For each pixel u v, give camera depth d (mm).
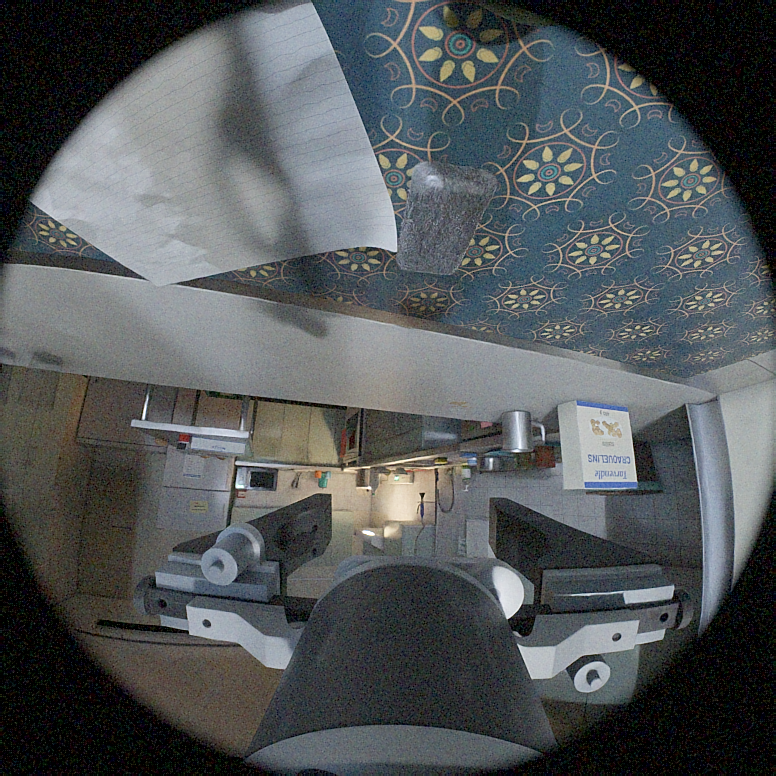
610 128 186
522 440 878
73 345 562
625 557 110
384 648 54
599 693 1103
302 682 52
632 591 94
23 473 2094
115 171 224
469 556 2453
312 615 80
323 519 173
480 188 216
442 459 2246
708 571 670
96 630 2745
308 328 481
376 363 605
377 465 3182
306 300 409
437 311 421
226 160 224
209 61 157
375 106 188
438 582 76
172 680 2242
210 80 168
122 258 327
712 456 739
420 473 3666
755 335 419
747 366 533
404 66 165
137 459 4279
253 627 89
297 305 421
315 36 149
